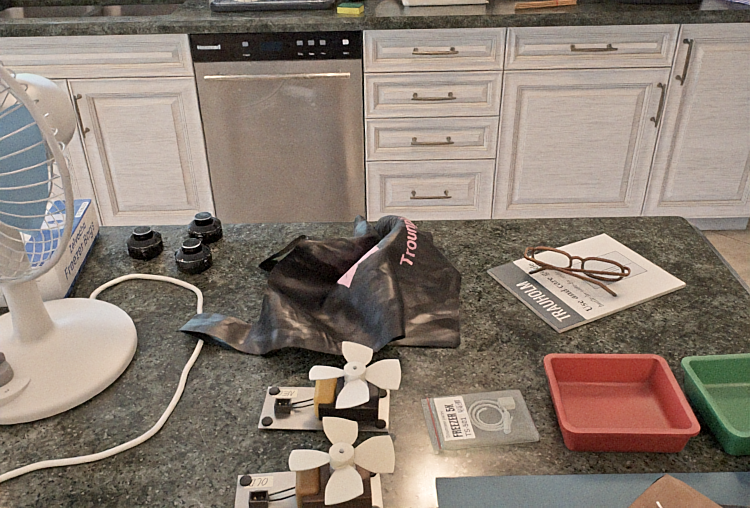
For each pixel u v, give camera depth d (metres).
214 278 0.932
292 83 2.435
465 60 2.398
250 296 0.893
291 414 0.700
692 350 0.783
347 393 0.660
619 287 0.885
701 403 0.686
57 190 2.646
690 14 2.297
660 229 1.026
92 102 2.473
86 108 2.479
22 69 2.407
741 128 2.529
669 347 0.789
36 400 0.706
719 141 2.555
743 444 0.635
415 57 2.402
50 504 0.615
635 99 2.471
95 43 2.361
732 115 2.504
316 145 2.555
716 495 0.607
